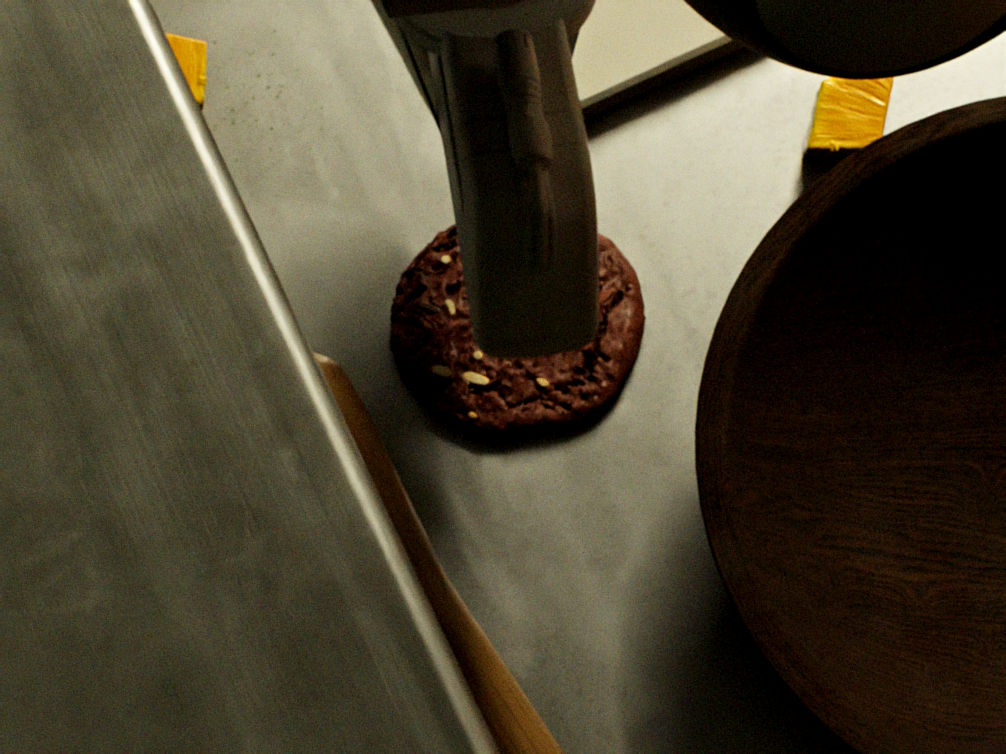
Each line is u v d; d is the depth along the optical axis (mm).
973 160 835
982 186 842
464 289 879
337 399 839
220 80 920
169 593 282
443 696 277
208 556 283
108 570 283
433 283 882
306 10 927
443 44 706
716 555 784
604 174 902
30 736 278
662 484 865
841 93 883
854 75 570
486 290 694
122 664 280
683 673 844
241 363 290
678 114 909
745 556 783
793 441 828
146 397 290
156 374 290
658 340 881
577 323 711
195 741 277
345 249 897
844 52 558
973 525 844
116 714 278
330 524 284
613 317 874
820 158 901
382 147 909
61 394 290
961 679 814
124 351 291
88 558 284
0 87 303
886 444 848
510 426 865
